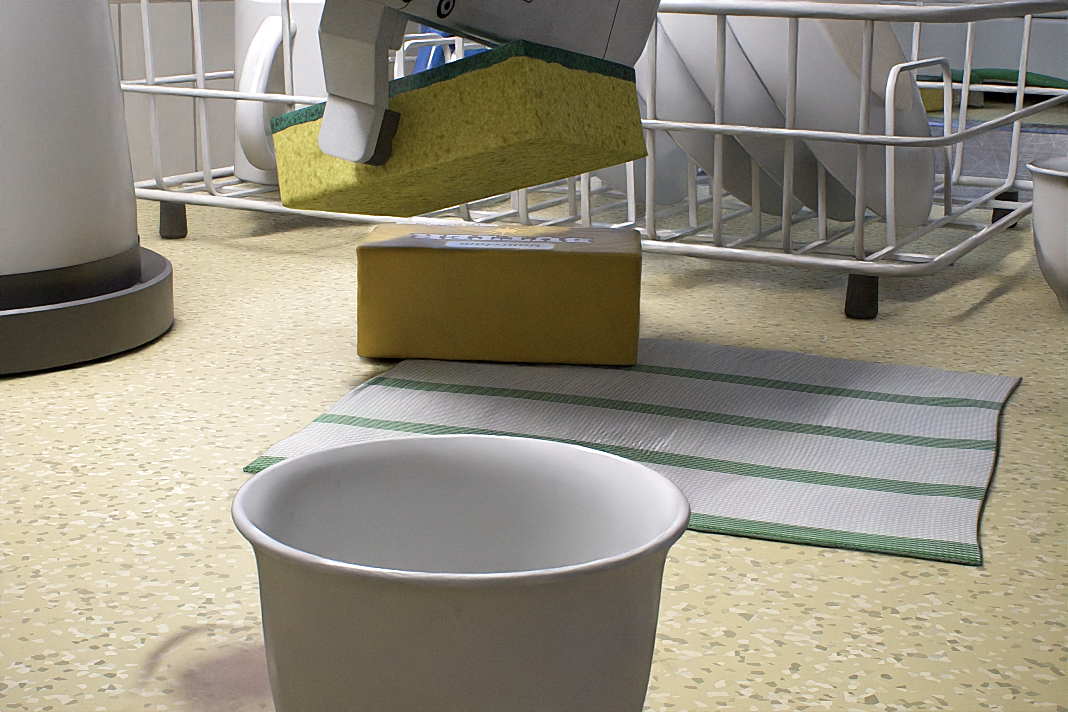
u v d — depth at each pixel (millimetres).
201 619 369
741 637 365
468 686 236
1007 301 733
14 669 342
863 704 334
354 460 286
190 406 538
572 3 572
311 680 244
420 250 586
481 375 581
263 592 253
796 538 424
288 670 248
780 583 397
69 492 452
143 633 361
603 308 587
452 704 237
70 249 588
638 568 242
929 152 792
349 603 235
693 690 339
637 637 250
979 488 467
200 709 324
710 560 411
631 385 572
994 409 550
